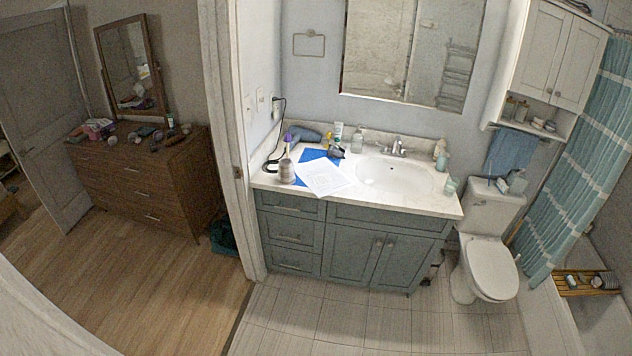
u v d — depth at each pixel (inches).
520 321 52.81
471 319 55.98
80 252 64.46
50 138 59.44
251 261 60.19
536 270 52.77
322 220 50.57
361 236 51.42
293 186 46.99
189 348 48.31
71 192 71.49
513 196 52.56
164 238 75.54
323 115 60.36
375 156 57.00
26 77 45.14
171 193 59.34
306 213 50.36
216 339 51.44
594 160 36.55
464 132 54.55
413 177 56.81
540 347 41.27
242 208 49.88
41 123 54.79
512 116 48.07
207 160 71.30
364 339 53.97
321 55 52.08
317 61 53.04
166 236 76.34
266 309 59.79
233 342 51.44
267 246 59.58
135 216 71.67
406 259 53.04
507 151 51.30
